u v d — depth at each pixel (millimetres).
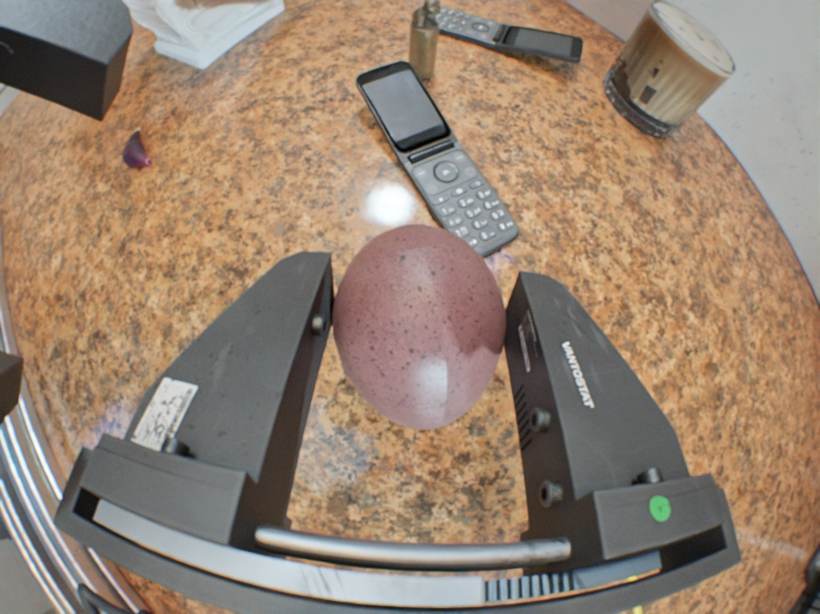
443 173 222
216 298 210
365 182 228
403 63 219
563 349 83
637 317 218
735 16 143
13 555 568
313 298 89
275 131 236
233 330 79
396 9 272
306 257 102
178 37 220
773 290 230
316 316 90
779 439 201
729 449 200
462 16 263
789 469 194
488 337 97
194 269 213
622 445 63
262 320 82
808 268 233
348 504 189
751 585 168
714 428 203
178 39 226
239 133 235
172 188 225
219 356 73
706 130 264
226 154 231
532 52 246
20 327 196
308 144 234
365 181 229
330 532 185
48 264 209
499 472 196
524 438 86
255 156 231
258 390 67
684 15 166
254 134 235
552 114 249
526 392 90
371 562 50
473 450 198
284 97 243
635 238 230
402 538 186
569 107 252
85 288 207
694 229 235
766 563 172
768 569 170
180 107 241
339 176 229
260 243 218
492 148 238
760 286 230
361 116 240
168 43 242
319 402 200
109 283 209
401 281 91
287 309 85
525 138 242
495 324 99
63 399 189
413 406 101
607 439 64
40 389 188
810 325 227
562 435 66
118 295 207
